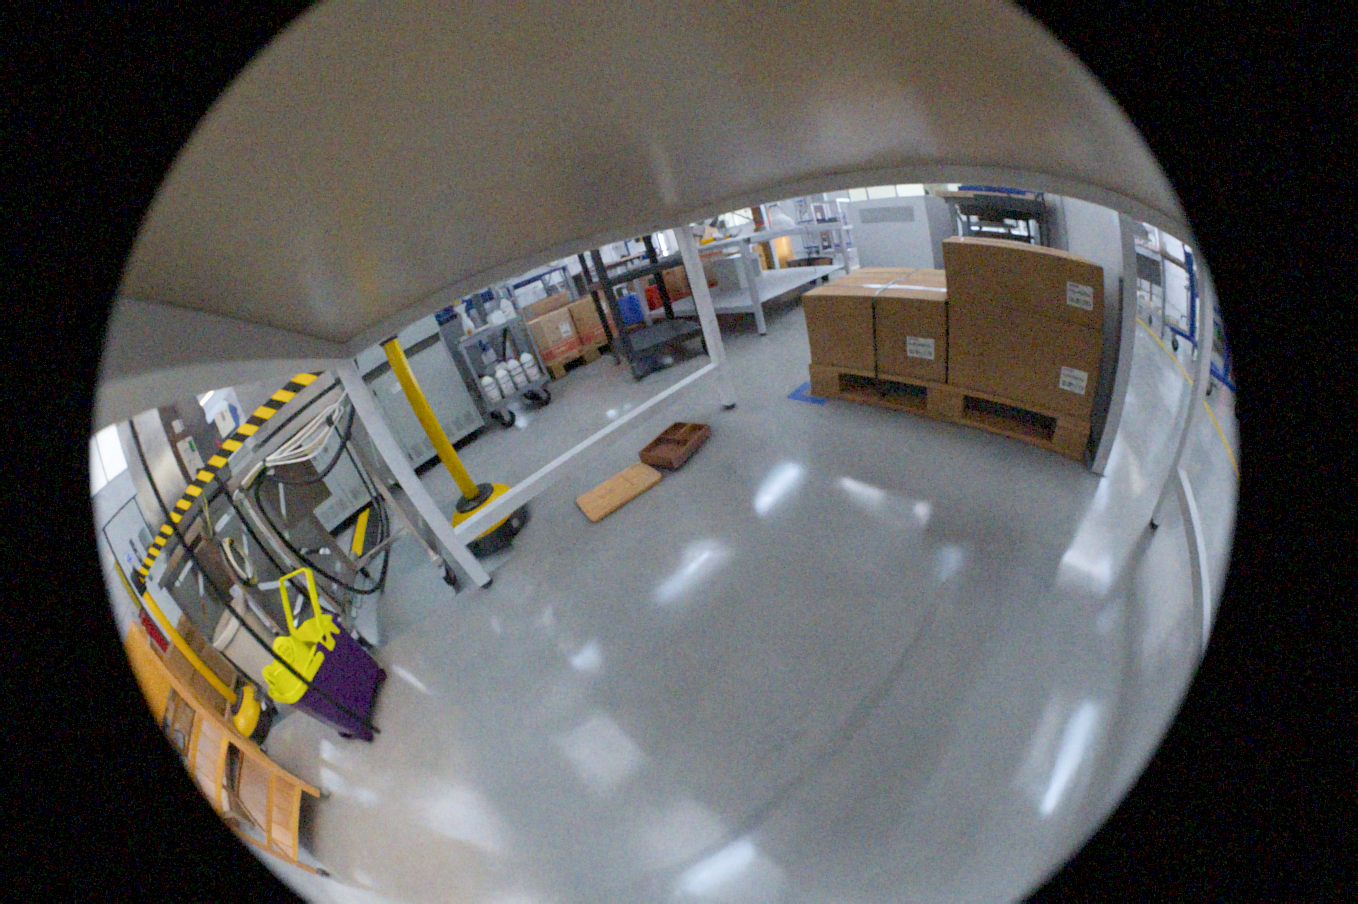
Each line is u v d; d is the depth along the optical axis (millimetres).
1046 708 260
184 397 75
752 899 224
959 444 940
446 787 466
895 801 301
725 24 90
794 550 859
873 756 393
